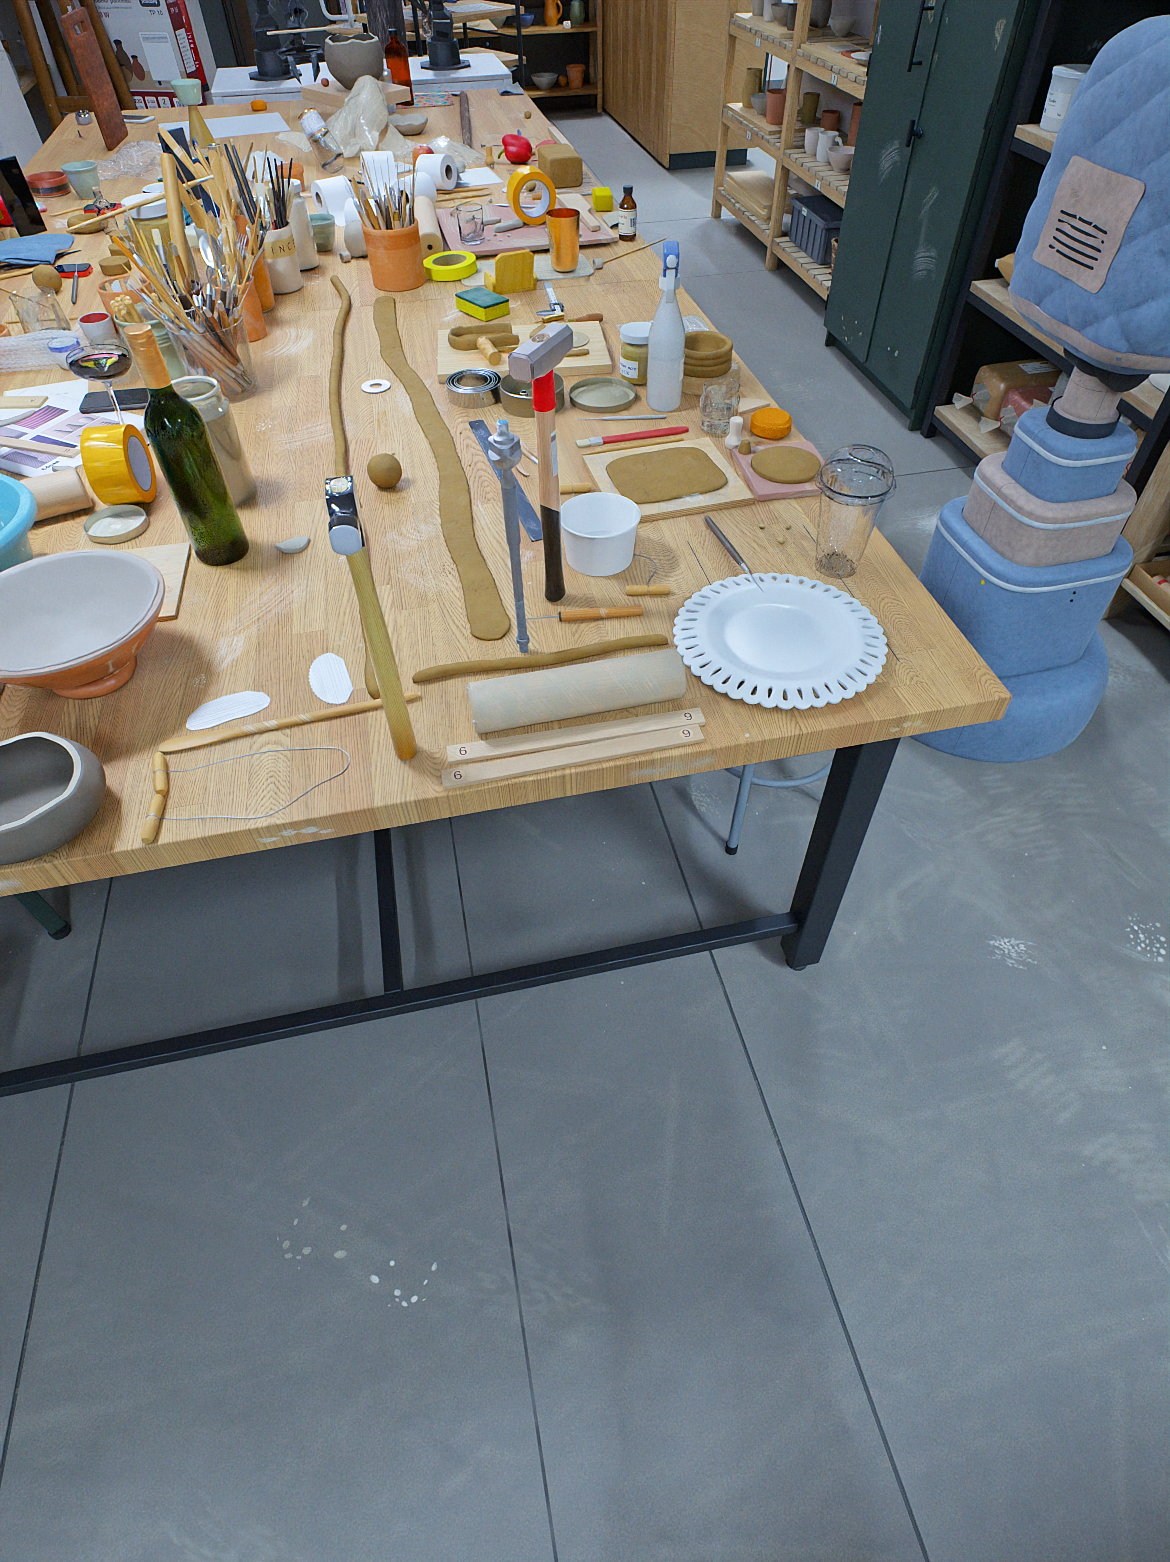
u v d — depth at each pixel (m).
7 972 1.694
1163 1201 1.393
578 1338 1.276
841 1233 1.366
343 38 2.916
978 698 1.027
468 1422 1.210
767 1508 1.145
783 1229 1.371
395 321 1.806
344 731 1.001
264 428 1.504
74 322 1.835
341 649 1.100
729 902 1.785
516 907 1.782
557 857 1.867
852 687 1.019
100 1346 1.275
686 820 1.932
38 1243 1.369
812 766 2.037
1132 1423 1.202
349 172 2.596
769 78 6.836
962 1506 1.145
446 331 1.735
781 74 6.890
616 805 1.963
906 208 2.886
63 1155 1.459
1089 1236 1.360
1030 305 1.566
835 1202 1.397
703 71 5.129
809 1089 1.521
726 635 1.095
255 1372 1.252
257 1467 1.180
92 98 2.687
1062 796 1.967
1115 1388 1.228
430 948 1.719
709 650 1.061
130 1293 1.321
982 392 2.892
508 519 0.945
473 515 1.308
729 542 1.224
